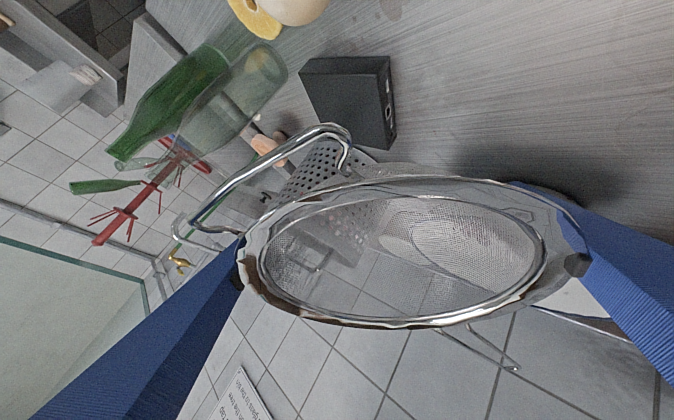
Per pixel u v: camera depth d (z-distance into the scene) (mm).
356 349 494
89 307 1260
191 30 335
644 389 283
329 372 496
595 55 147
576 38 145
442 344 418
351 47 229
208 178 1564
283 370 557
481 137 241
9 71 954
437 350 417
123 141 1234
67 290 1189
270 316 680
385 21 193
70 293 1198
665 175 185
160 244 1436
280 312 668
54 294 1159
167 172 1112
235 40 306
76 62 821
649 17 125
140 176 1310
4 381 1094
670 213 208
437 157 299
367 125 271
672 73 138
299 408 487
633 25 130
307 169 372
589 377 310
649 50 135
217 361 689
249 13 245
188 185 1487
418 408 385
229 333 731
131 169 1277
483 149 252
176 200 1455
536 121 200
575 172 221
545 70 167
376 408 416
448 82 210
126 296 1366
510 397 338
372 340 487
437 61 199
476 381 367
